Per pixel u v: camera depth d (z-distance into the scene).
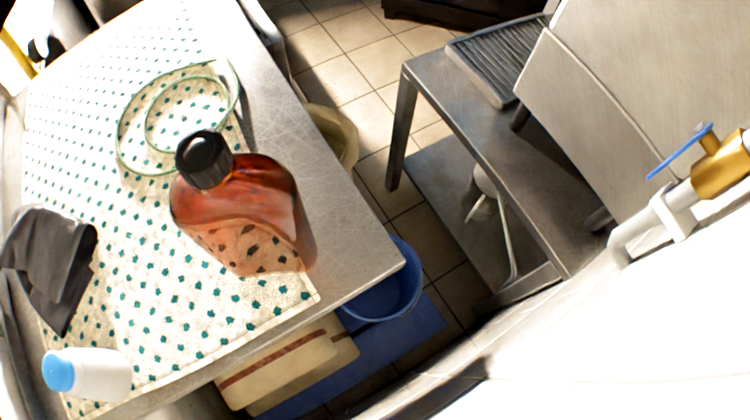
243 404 0.783
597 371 0.206
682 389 0.117
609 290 0.375
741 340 0.108
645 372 0.157
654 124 0.445
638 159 0.502
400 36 1.655
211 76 0.462
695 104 0.368
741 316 0.122
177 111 0.439
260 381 0.777
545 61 0.565
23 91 0.435
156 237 0.381
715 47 0.300
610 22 0.416
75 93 0.437
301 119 0.454
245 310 0.368
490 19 1.560
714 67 0.316
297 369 0.826
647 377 0.152
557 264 0.695
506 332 0.620
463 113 0.774
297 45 1.584
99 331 0.334
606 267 0.513
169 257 0.376
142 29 0.490
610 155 0.551
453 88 0.794
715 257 0.206
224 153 0.196
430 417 0.377
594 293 0.418
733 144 0.219
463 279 1.298
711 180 0.250
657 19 0.351
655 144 0.460
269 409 0.972
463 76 0.810
